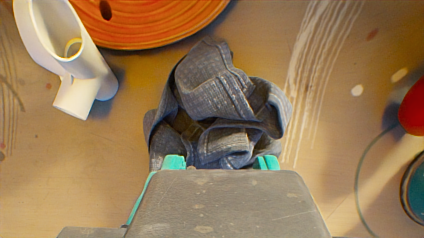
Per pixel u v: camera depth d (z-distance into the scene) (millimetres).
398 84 225
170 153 212
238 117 177
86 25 199
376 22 217
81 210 251
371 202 245
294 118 231
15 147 239
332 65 221
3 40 222
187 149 197
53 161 242
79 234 71
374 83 224
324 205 247
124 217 252
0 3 219
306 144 236
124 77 226
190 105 176
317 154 237
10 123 234
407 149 235
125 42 201
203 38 196
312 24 215
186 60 180
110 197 248
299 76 223
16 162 242
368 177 240
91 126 235
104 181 245
